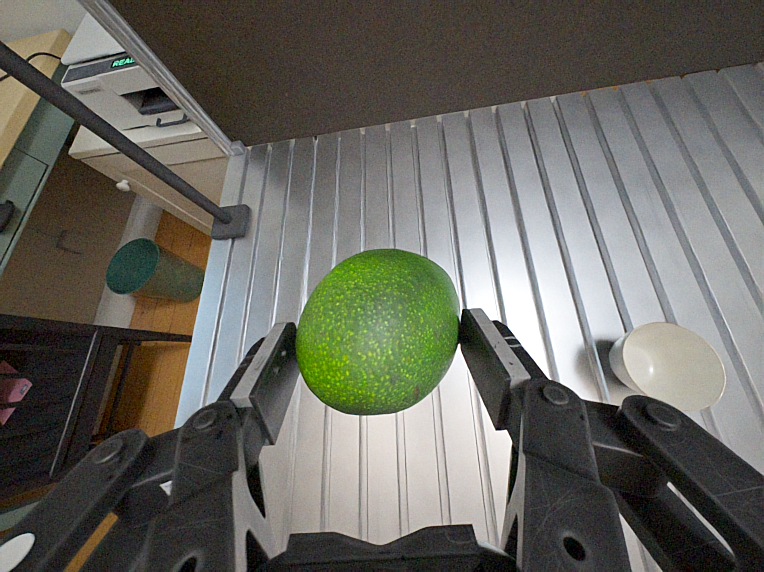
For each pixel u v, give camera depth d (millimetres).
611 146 375
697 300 298
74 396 693
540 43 349
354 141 462
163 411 1113
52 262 1038
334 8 311
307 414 331
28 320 611
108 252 1229
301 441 323
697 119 366
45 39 739
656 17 325
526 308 326
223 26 325
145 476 56
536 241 351
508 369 69
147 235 1396
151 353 1211
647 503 56
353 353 76
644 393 234
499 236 362
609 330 303
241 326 386
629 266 321
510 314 327
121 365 1218
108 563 55
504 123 419
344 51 354
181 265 1141
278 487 311
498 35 340
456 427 299
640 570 239
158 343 1221
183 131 670
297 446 322
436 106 433
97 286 1179
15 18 741
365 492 305
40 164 702
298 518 298
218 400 73
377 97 416
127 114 661
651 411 53
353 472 303
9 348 583
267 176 484
